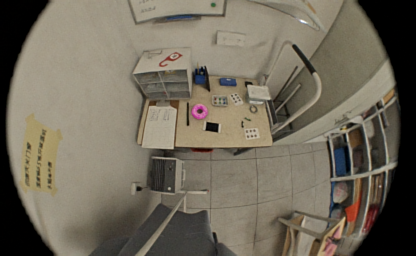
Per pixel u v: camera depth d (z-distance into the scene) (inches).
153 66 21.50
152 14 15.61
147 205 31.57
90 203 10.42
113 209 15.71
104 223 11.60
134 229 20.38
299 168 50.73
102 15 9.22
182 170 45.09
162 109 29.39
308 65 13.33
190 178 50.09
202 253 10.09
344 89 12.37
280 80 33.85
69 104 8.87
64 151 7.86
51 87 5.17
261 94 27.24
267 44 22.33
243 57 27.52
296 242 25.06
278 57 22.93
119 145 21.86
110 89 18.08
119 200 18.59
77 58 8.42
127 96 24.54
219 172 51.33
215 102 30.05
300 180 47.93
